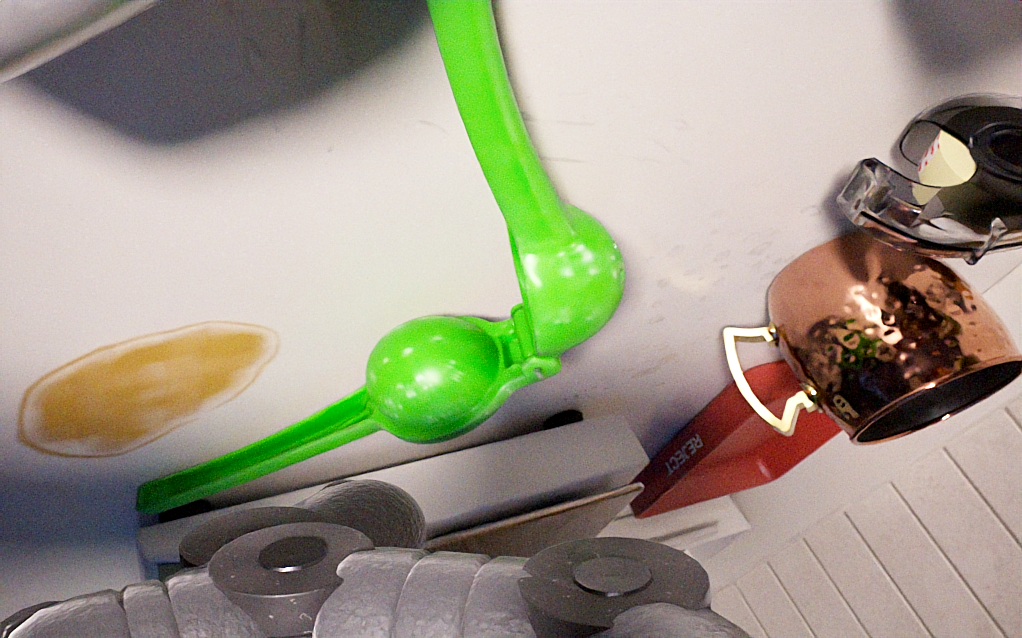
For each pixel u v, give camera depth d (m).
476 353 0.371
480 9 0.238
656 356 0.543
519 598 0.125
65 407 0.366
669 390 0.602
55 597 0.537
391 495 0.189
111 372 0.356
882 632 0.840
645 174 0.369
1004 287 0.642
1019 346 0.642
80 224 0.282
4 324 0.310
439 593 0.127
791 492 0.867
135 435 0.405
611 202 0.379
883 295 0.449
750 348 0.588
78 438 0.390
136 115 0.254
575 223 0.321
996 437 0.698
